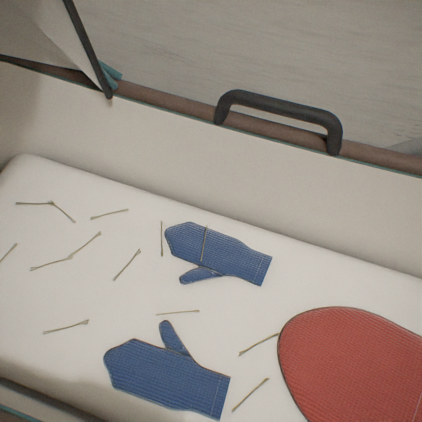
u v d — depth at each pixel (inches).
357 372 20.85
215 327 22.34
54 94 23.26
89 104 22.79
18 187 26.92
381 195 20.20
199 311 22.60
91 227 25.43
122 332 22.37
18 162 27.85
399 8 19.05
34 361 21.85
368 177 19.58
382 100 22.89
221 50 23.89
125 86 21.22
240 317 22.55
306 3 20.16
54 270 24.17
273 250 24.36
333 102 24.03
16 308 23.19
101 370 21.51
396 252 23.23
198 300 23.06
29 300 23.38
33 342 22.30
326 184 20.90
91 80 21.61
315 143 19.35
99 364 21.65
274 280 23.49
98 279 23.82
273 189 22.67
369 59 21.29
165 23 23.88
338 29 20.61
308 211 23.09
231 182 23.53
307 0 20.04
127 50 26.57
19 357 21.97
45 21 17.61
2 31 20.92
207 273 23.40
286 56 22.71
